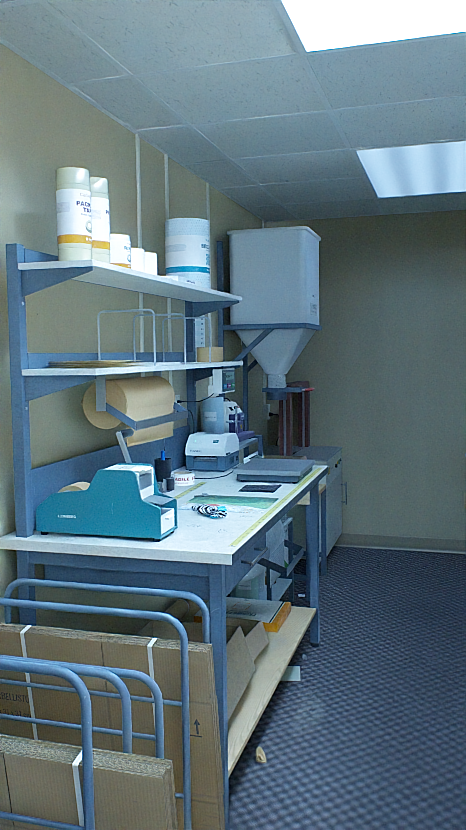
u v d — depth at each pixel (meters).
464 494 5.270
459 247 5.261
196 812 2.065
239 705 2.693
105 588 2.184
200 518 2.562
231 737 2.470
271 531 3.454
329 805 2.424
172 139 3.440
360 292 5.479
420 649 3.680
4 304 2.378
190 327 3.785
